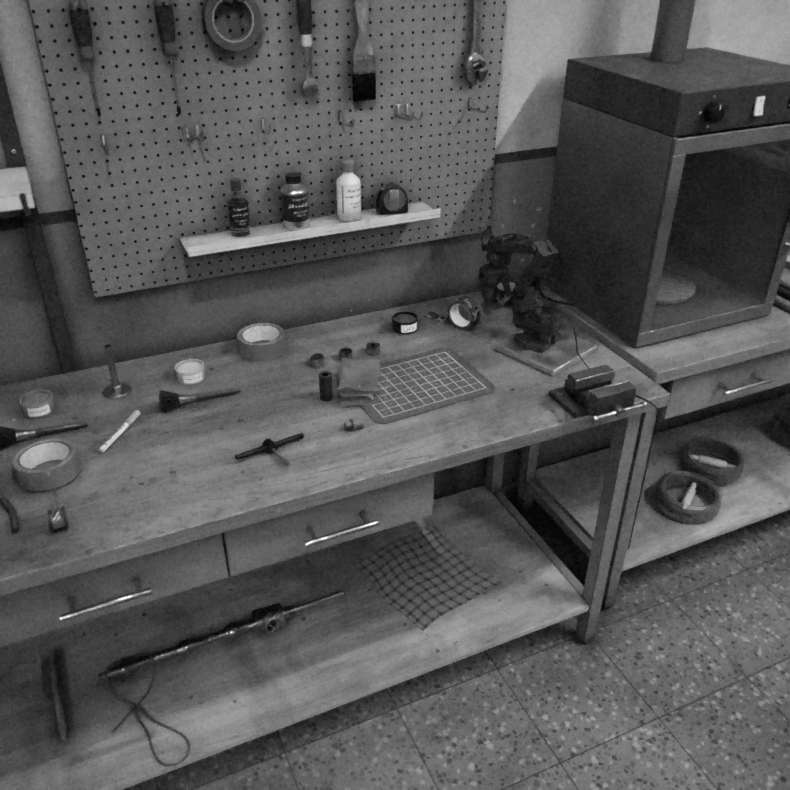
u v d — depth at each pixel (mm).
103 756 1741
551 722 1998
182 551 1408
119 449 1547
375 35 1701
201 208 1730
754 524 2626
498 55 1843
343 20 1657
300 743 1945
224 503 1414
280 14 1599
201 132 1650
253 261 1844
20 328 1718
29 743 1767
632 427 1801
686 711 2027
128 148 1606
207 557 1439
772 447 2721
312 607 2105
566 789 1850
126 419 1634
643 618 2285
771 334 1964
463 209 2014
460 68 1820
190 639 1967
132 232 1694
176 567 1420
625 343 1920
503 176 2041
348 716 2009
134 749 1756
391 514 1585
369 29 1689
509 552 2283
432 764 1900
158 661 1955
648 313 1854
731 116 1672
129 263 1724
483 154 1959
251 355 1835
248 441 1572
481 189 2007
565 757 1918
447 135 1891
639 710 2029
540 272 1801
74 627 2043
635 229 1801
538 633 2236
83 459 1520
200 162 1680
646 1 1961
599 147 1853
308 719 2001
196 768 1888
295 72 1669
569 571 2232
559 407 1682
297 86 1685
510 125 1975
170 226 1722
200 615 2079
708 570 2447
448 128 1883
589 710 2028
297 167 1775
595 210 1919
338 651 1984
